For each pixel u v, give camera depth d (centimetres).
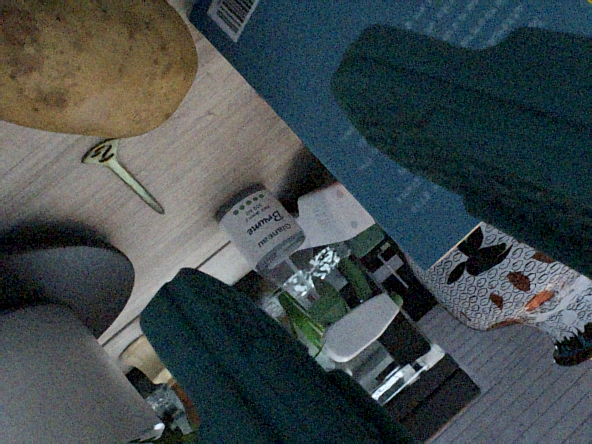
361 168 20.3
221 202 44.3
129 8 15.9
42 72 13.6
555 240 6.3
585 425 262.0
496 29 16.3
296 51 21.1
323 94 20.7
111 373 30.9
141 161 31.3
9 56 13.1
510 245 25.0
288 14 20.9
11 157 23.4
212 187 40.8
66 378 27.7
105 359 31.8
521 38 5.2
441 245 18.9
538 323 28.9
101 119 16.9
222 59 28.9
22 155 23.8
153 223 38.8
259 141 40.2
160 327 6.3
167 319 6.2
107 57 15.0
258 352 5.4
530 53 5.1
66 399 26.7
